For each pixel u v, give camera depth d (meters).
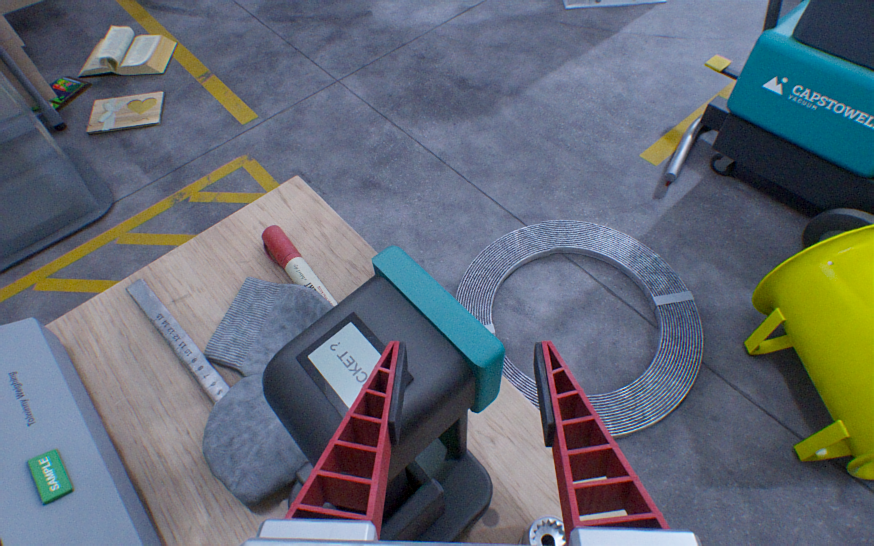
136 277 0.501
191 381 0.437
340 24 2.378
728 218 1.631
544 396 0.149
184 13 2.507
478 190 1.758
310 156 1.898
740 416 1.286
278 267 0.499
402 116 1.994
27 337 0.417
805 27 1.269
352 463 0.142
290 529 0.118
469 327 0.213
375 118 1.996
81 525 0.330
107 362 0.452
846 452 1.179
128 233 1.739
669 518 1.169
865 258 1.080
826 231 1.436
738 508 1.173
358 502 0.135
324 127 1.984
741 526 1.153
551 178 1.770
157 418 0.420
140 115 2.066
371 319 0.223
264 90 2.135
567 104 1.979
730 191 1.693
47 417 0.374
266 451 0.373
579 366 1.384
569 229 1.602
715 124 1.767
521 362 1.401
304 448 0.209
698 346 1.362
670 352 1.357
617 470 0.133
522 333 1.449
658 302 1.439
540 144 1.865
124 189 1.858
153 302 0.480
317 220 0.529
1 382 0.385
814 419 1.273
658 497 1.194
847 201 1.414
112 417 0.423
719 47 2.121
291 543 0.092
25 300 1.609
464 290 1.512
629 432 1.253
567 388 0.156
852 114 1.275
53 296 1.611
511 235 1.604
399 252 0.237
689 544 0.111
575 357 1.399
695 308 1.425
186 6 2.543
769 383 1.329
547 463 0.383
